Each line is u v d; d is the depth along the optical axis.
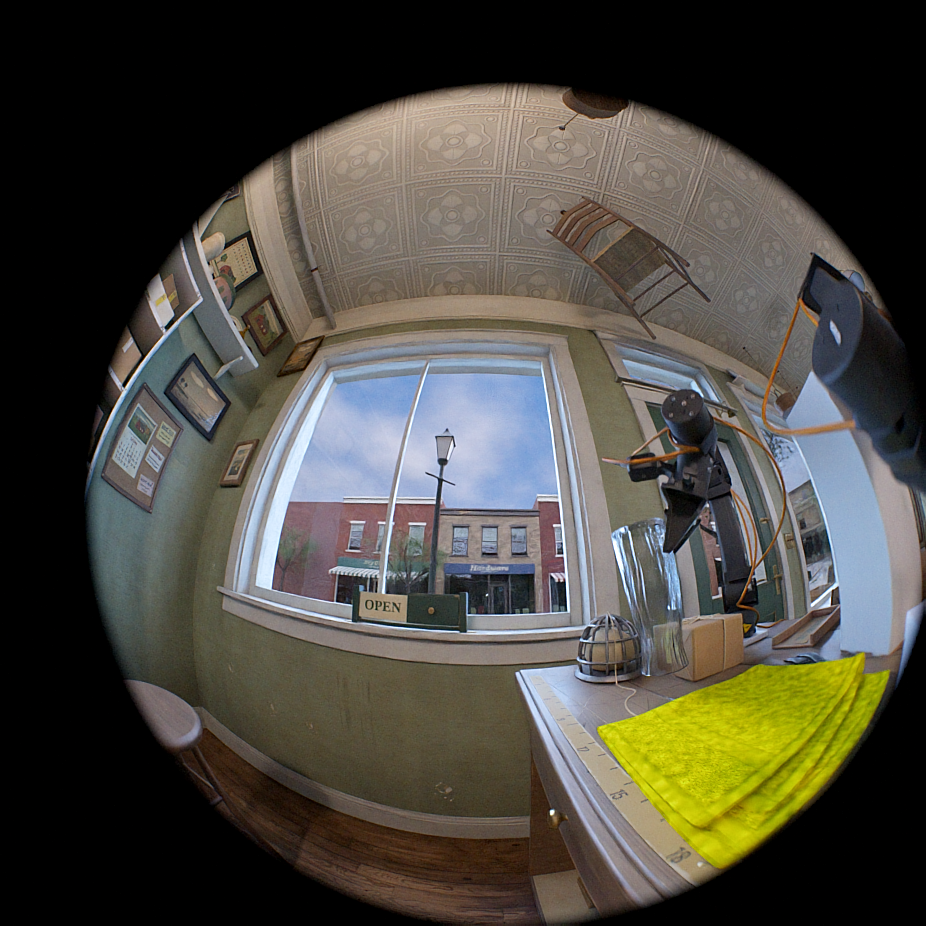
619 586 0.854
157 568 0.333
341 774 0.444
